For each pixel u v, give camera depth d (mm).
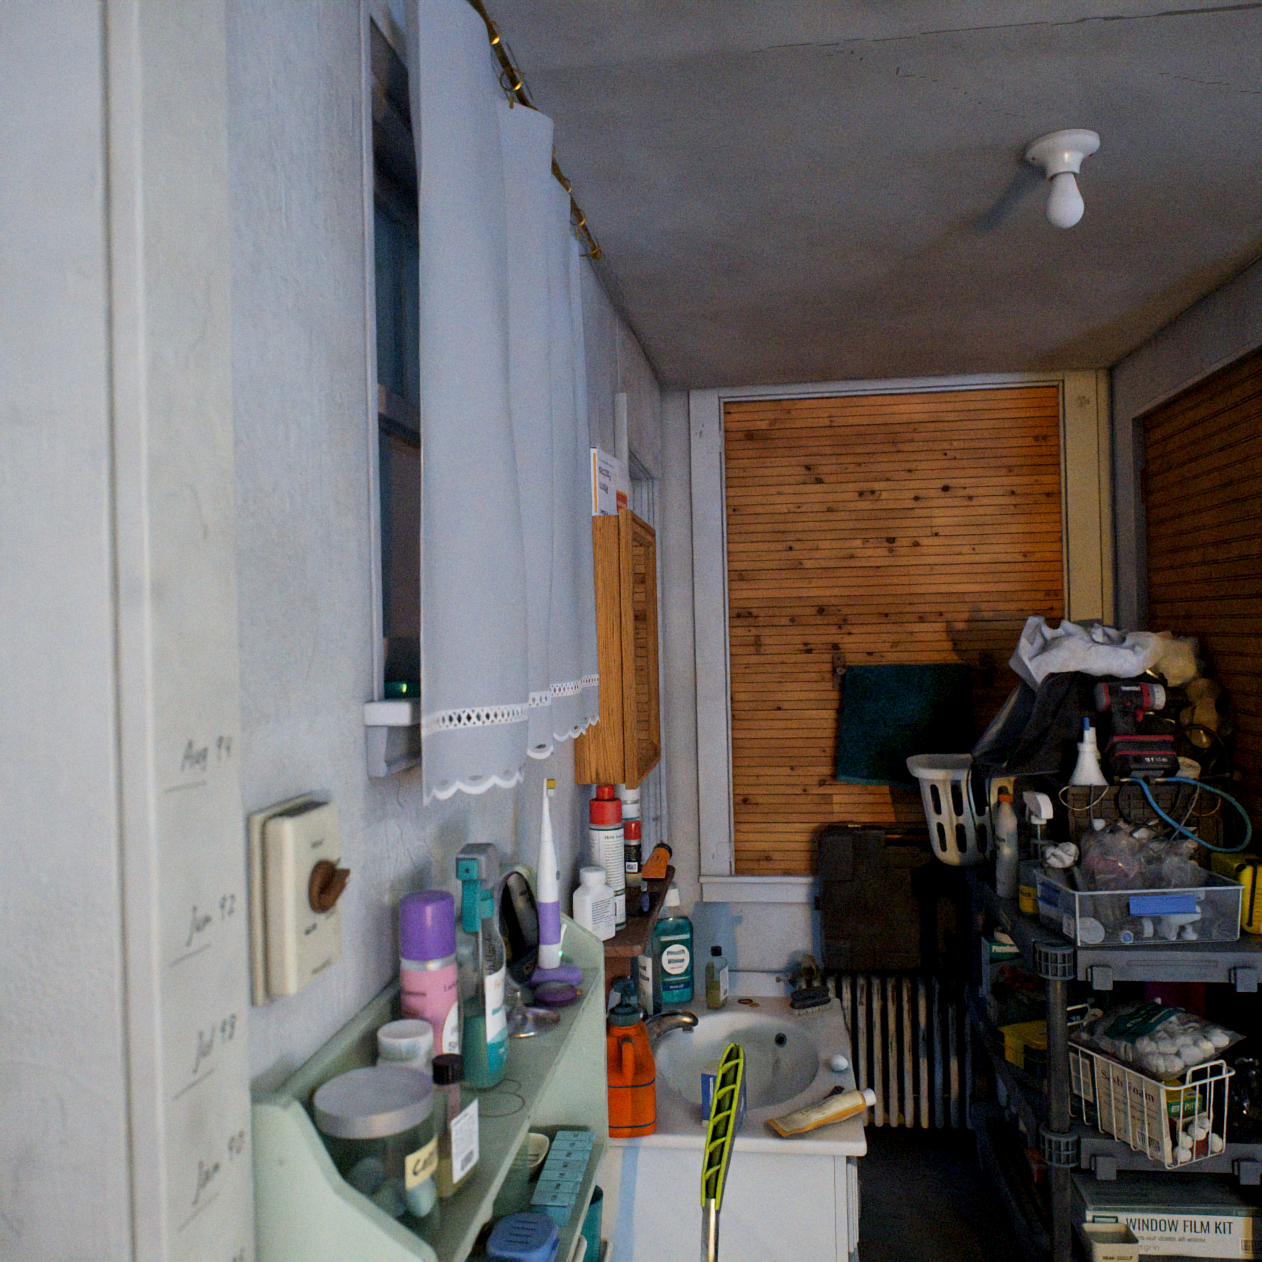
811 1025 2141
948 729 3240
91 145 569
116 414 572
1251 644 2408
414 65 889
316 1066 780
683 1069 2098
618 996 2183
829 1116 1699
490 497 976
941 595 3315
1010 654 3288
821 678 3365
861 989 3153
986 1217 2783
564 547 1380
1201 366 2565
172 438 597
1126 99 1548
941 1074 3123
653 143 1660
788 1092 2055
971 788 2648
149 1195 570
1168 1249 2236
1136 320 2716
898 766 3263
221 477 650
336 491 873
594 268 2223
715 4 1289
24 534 574
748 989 3383
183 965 595
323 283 856
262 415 747
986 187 1858
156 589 578
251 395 732
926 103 1550
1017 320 2695
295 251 806
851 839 3200
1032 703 2745
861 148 1694
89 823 569
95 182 569
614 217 1958
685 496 3422
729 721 3393
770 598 3386
